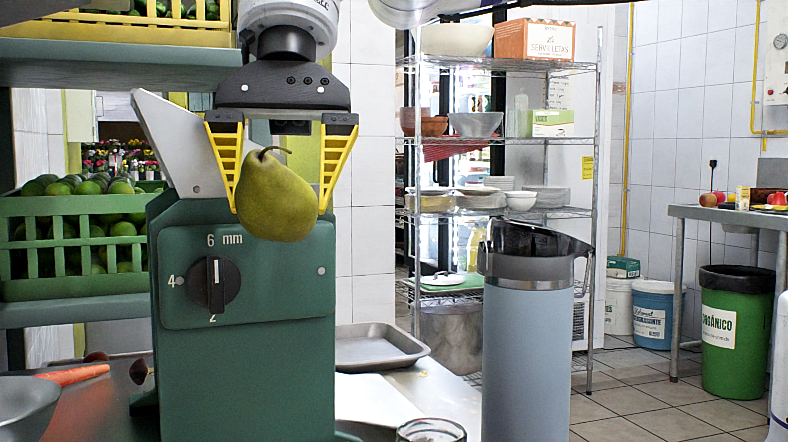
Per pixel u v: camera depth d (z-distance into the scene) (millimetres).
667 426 2930
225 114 594
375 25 2863
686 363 3774
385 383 886
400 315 4840
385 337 1136
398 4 732
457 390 906
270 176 522
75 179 1310
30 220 1066
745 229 3186
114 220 1159
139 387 918
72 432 775
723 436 2829
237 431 664
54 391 730
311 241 646
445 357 3069
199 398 648
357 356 1049
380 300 2995
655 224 4358
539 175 3652
